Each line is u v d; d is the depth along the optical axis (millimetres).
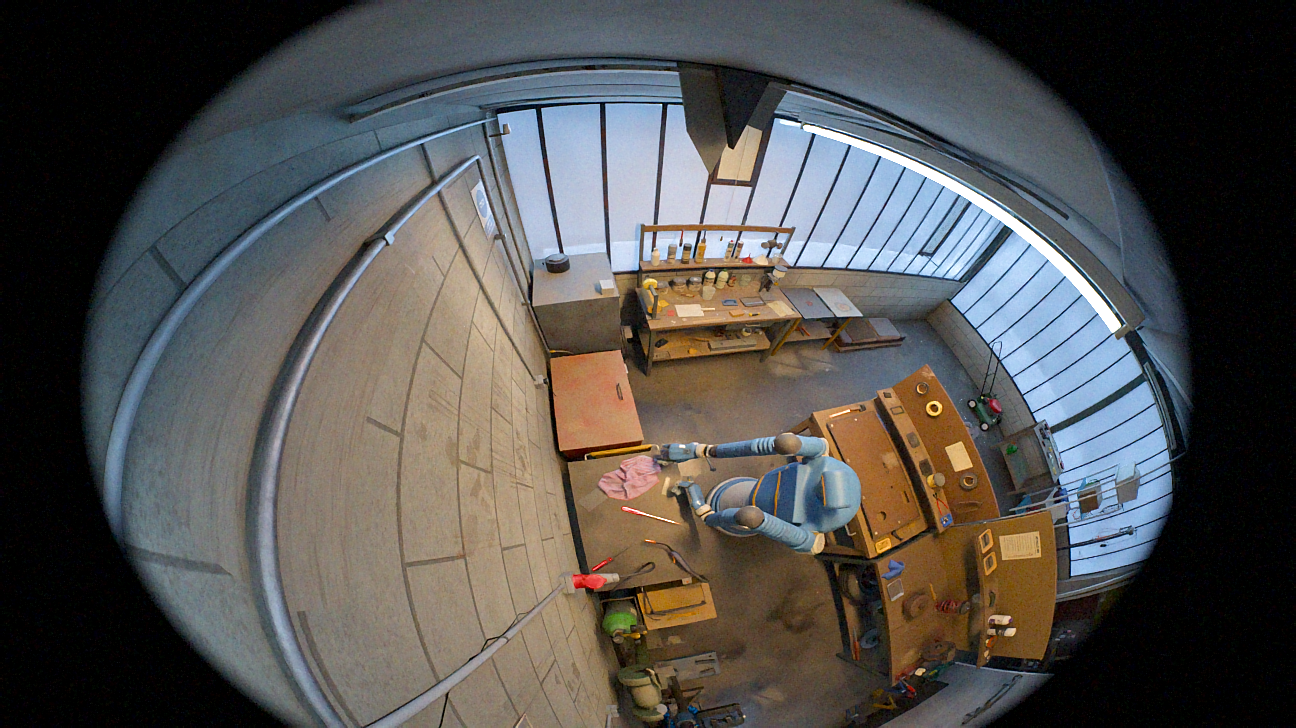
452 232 703
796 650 1486
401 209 434
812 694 1107
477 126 772
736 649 1556
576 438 1741
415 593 291
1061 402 1653
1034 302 1874
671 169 1569
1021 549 650
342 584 182
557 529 1282
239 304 140
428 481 463
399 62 73
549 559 1001
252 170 81
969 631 655
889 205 1846
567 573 1076
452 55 96
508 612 518
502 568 608
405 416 448
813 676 1261
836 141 1301
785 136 1312
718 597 1869
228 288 122
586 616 1156
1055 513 1241
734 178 1663
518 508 885
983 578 753
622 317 2937
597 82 403
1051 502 1389
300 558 150
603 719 527
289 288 209
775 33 63
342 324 312
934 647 687
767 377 3089
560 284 1784
